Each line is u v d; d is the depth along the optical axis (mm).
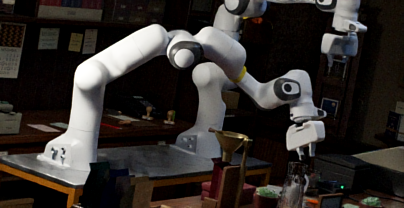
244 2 4583
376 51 7372
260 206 3900
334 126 7078
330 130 7137
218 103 4737
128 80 5926
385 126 7345
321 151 6135
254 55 6302
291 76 4214
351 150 6033
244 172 3847
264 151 6337
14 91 5255
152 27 4063
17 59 5221
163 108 5889
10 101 5248
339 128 7114
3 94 5200
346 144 6024
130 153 4581
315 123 4140
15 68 5224
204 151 4755
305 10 7268
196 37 4093
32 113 5285
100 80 4007
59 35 5423
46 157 4169
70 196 3884
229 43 4088
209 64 4695
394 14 7293
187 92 5873
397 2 7279
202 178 4493
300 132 4219
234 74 4160
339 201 3682
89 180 3434
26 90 5319
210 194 3813
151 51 4056
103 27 5668
